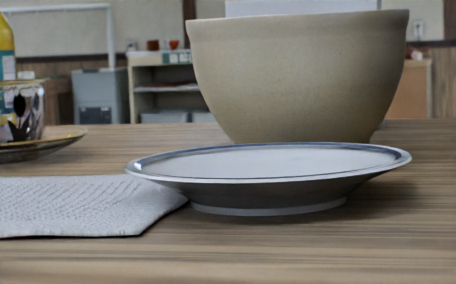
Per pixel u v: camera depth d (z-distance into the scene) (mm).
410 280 369
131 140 899
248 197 479
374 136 843
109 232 451
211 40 644
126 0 6878
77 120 6574
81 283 405
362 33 623
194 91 6816
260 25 616
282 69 620
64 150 839
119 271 401
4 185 623
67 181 626
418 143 777
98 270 403
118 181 618
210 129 974
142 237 451
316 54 616
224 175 574
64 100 7102
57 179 638
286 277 382
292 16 610
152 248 426
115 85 6475
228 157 592
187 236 449
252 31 619
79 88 6540
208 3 6723
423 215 475
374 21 625
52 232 455
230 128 669
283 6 904
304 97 626
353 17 616
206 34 645
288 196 479
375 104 650
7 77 985
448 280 365
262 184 457
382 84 646
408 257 388
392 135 845
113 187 596
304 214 491
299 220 476
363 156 563
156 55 6385
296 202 487
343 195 507
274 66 620
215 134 921
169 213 510
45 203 546
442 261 379
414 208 494
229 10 918
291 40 615
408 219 466
